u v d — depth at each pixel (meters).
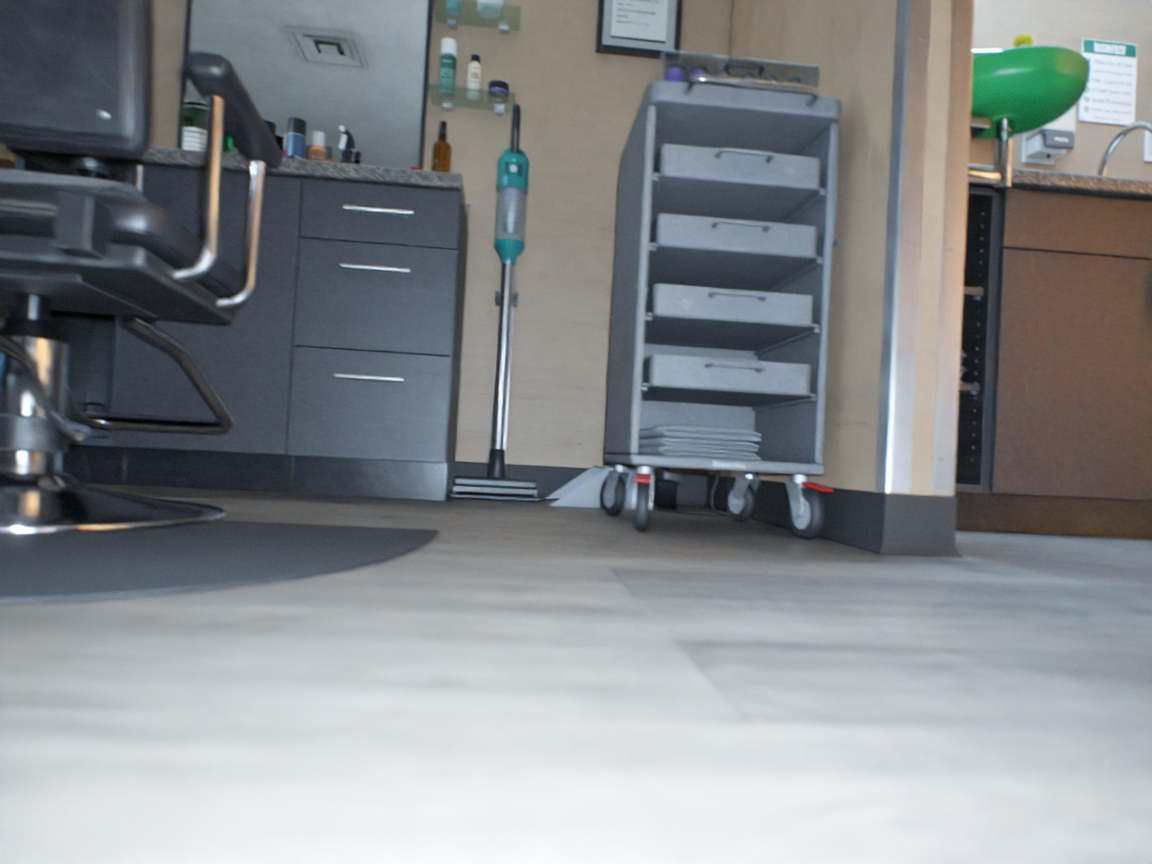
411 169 1.978
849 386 1.474
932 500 1.312
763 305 1.491
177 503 1.288
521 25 2.430
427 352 1.988
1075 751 0.390
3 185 1.025
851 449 1.451
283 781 0.307
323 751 0.339
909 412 1.312
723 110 1.488
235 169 1.942
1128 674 0.556
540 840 0.271
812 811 0.306
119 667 0.445
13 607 0.579
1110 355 1.965
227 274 1.353
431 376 1.988
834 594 0.844
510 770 0.330
